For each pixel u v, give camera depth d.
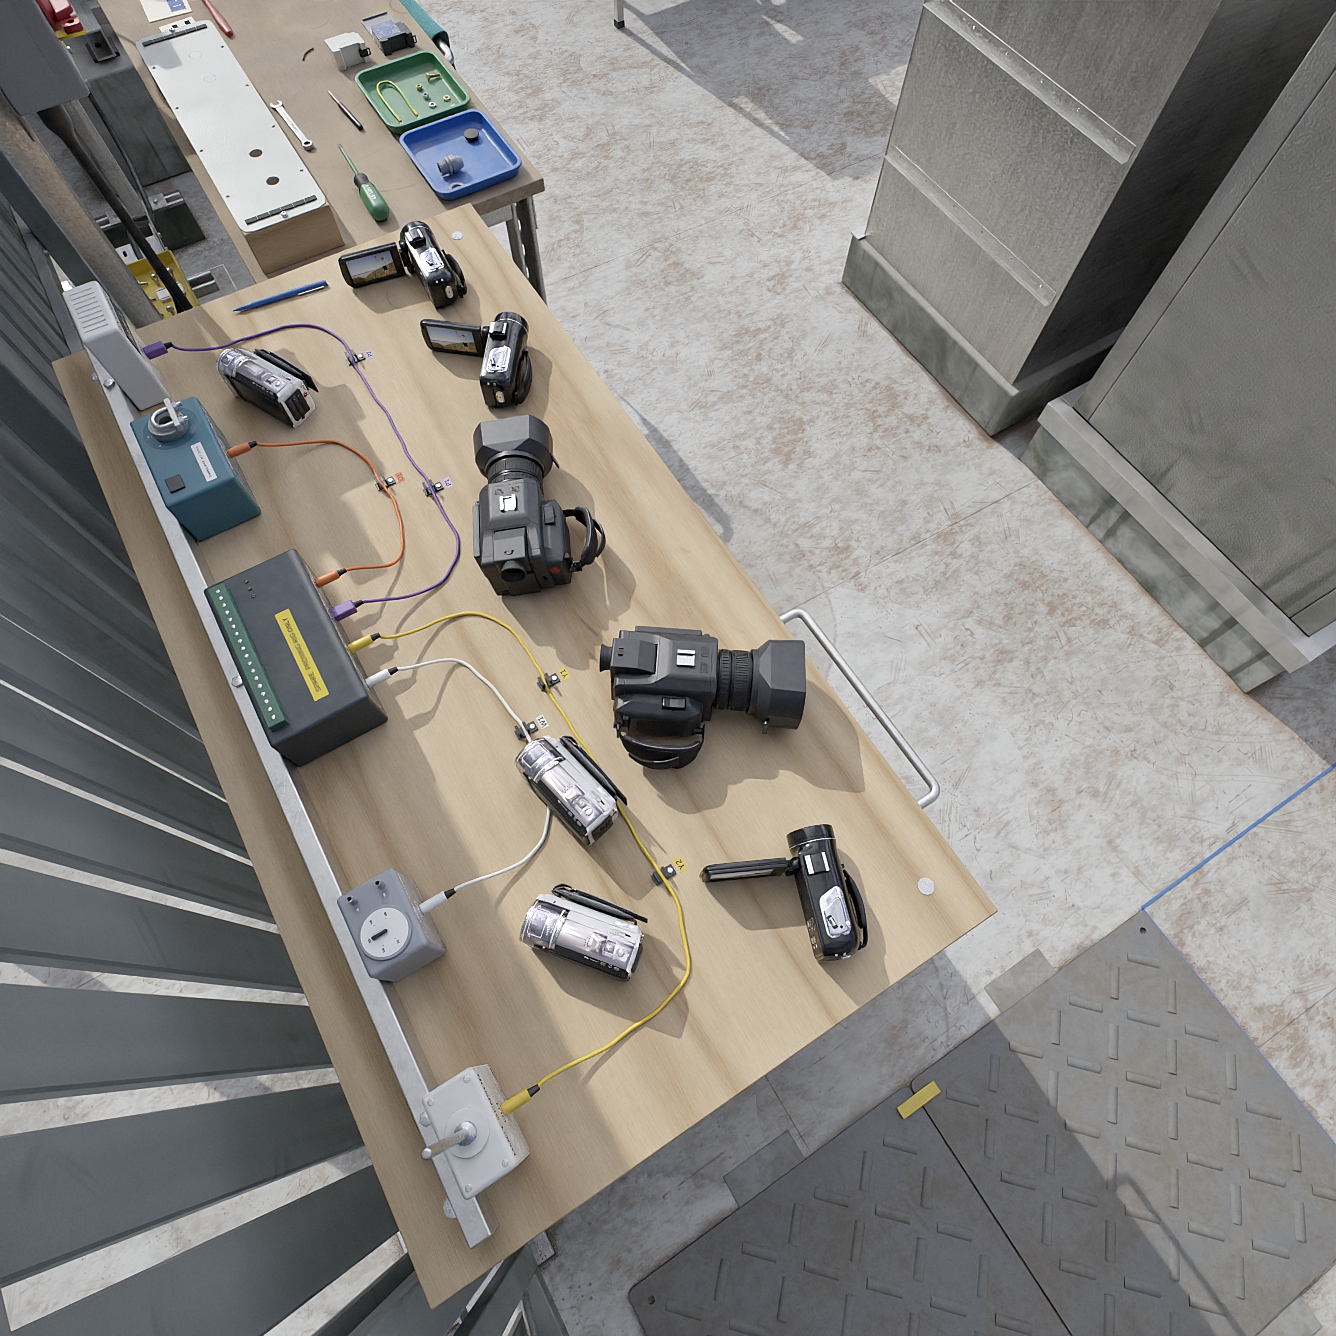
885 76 2.735
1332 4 1.418
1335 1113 1.492
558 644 0.974
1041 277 1.770
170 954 0.912
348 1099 0.776
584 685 0.953
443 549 1.026
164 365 1.144
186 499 0.962
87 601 1.219
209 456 0.985
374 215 1.307
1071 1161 1.450
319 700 0.861
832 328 2.268
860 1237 1.398
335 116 1.432
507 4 2.879
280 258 1.264
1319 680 1.846
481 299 1.202
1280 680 1.845
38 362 1.625
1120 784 1.742
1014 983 1.574
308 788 0.899
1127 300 1.958
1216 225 1.439
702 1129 1.470
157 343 1.099
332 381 1.135
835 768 0.915
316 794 0.896
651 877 0.864
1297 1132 1.472
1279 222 1.352
